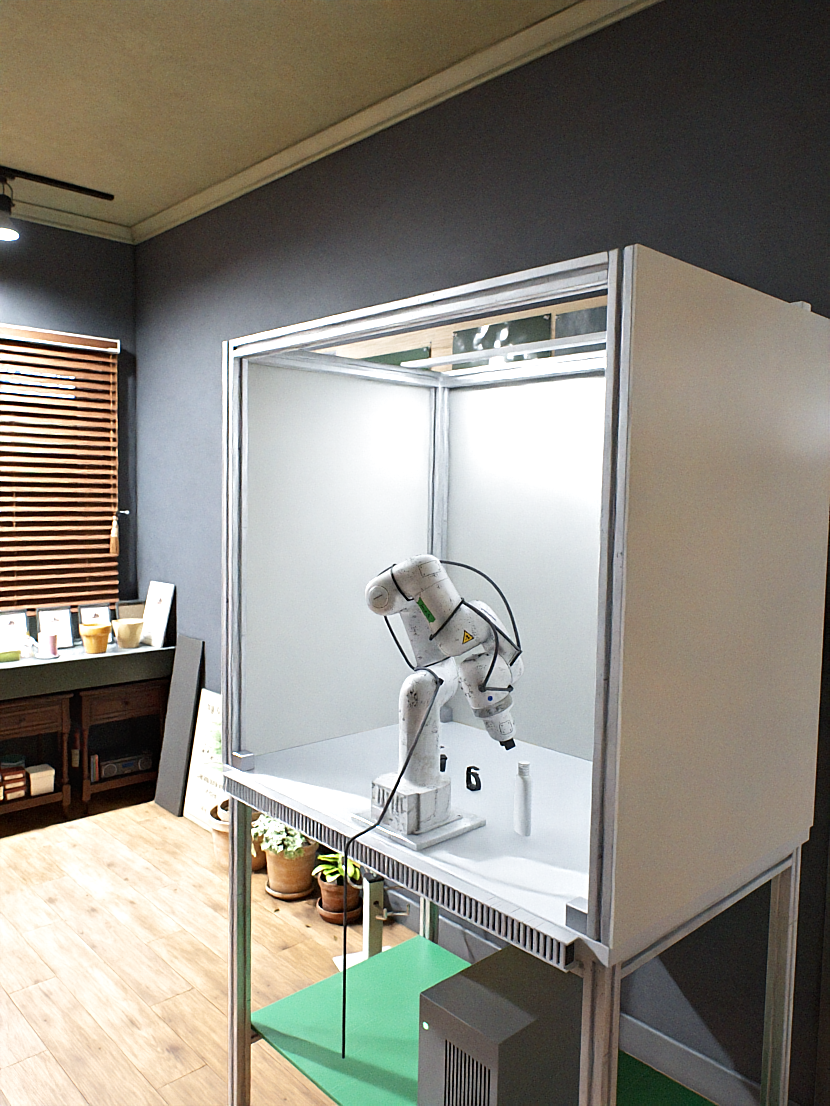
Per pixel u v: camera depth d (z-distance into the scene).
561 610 2.093
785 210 1.915
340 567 2.179
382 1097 1.778
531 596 2.162
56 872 3.307
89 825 3.777
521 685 2.197
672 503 1.222
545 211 2.410
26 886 3.185
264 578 2.024
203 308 3.838
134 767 4.079
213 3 2.286
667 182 2.128
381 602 1.597
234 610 1.927
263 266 3.471
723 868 1.405
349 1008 2.086
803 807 1.618
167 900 3.098
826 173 1.847
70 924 2.913
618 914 1.192
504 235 2.525
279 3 2.282
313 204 3.209
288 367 2.020
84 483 4.188
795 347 1.469
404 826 1.550
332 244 3.132
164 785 4.015
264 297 3.473
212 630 3.874
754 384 1.373
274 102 2.864
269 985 2.574
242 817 1.965
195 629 3.991
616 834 1.177
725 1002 2.086
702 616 1.303
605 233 2.267
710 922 2.109
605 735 1.196
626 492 1.148
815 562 1.584
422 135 2.766
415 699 1.578
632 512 1.152
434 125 2.724
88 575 4.205
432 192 2.741
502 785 1.859
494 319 2.528
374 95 2.802
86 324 4.176
